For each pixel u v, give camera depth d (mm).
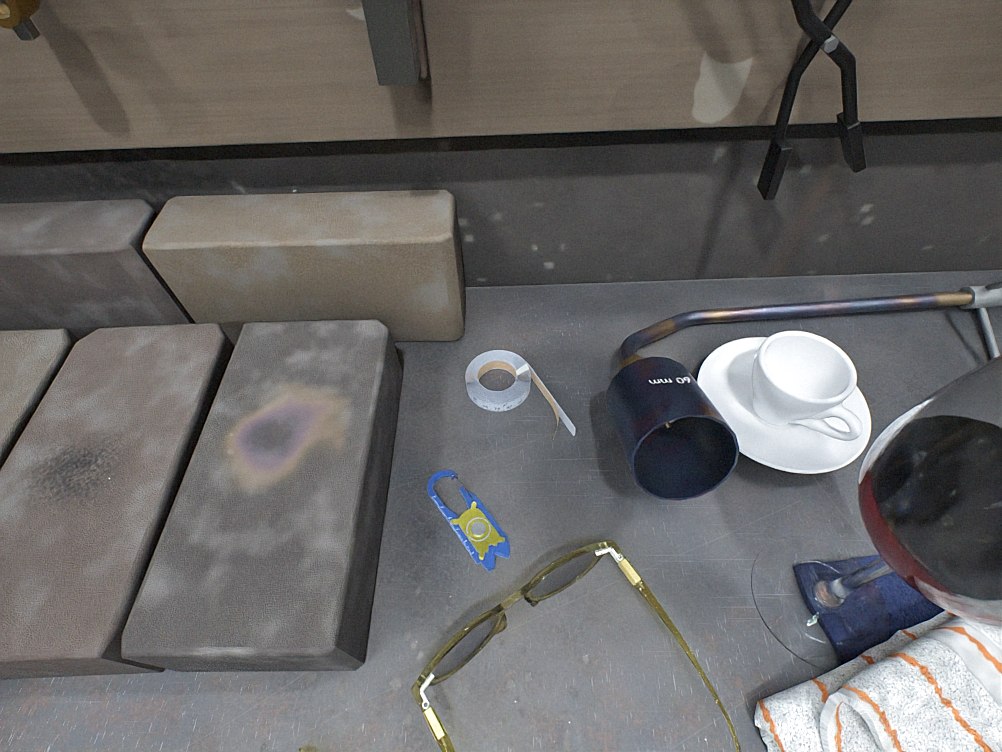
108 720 294
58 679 307
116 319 427
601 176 411
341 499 302
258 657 258
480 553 341
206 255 376
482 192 421
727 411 393
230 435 331
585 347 449
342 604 269
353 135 355
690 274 496
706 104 342
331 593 271
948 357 432
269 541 289
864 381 419
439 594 330
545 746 281
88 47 308
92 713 296
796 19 276
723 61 321
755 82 332
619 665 303
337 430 331
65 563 284
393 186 415
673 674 300
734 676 298
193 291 405
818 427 362
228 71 321
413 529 356
